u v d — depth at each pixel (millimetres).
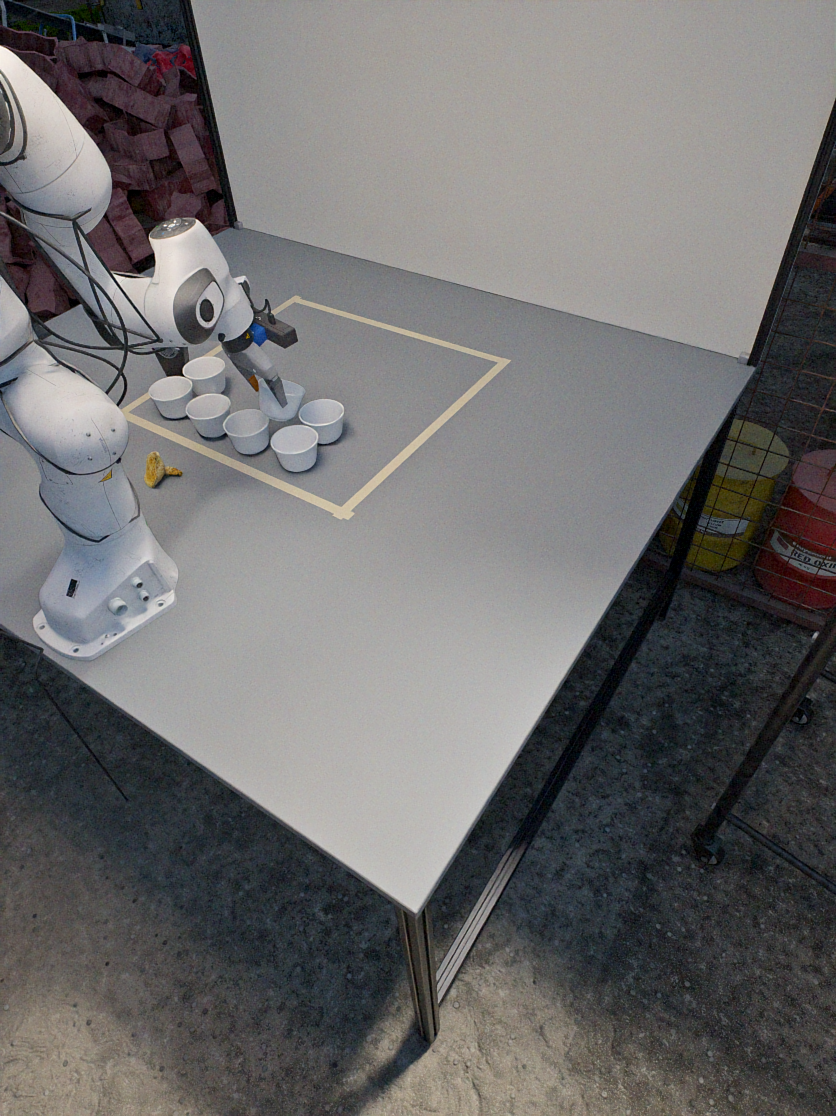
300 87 1709
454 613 1076
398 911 868
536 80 1407
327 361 1580
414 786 889
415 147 1640
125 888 1636
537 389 1475
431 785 889
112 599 1042
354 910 1585
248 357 1171
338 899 1602
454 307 1727
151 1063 1404
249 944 1545
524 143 1497
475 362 1555
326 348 1618
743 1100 1331
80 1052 1421
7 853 1702
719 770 1779
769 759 1794
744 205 1341
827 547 1843
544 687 981
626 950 1510
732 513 2047
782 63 1180
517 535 1185
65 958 1540
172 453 1372
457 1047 1404
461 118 1538
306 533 1207
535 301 1716
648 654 2026
